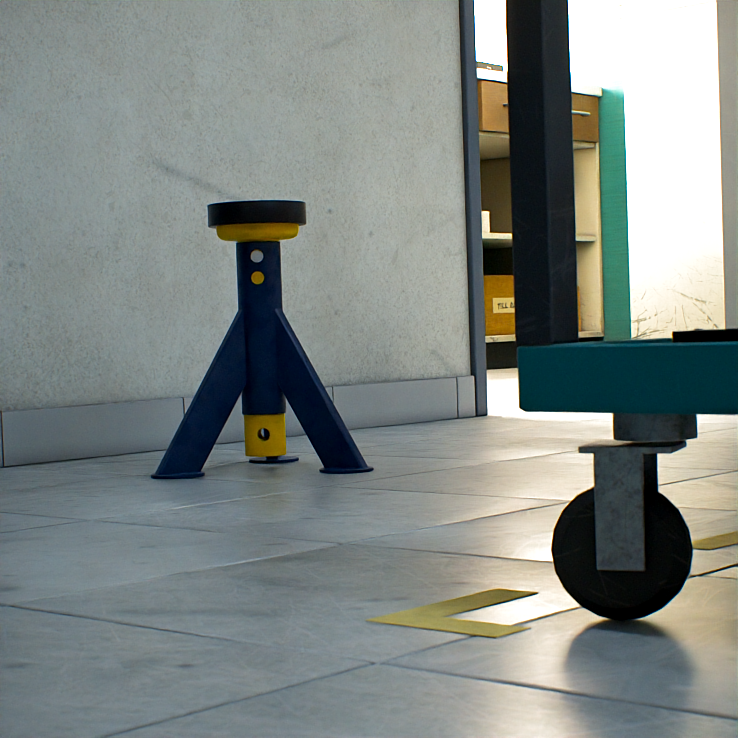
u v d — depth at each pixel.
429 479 1.657
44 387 2.051
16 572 1.108
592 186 5.524
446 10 2.658
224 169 2.285
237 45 2.304
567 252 0.836
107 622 0.905
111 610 0.943
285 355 1.808
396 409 2.545
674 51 3.723
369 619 0.884
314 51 2.423
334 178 2.455
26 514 1.466
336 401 2.441
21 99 2.026
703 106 3.679
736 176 3.517
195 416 1.788
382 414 2.520
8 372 2.010
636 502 0.837
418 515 1.354
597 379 0.809
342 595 0.968
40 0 2.048
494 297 5.300
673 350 0.779
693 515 1.292
